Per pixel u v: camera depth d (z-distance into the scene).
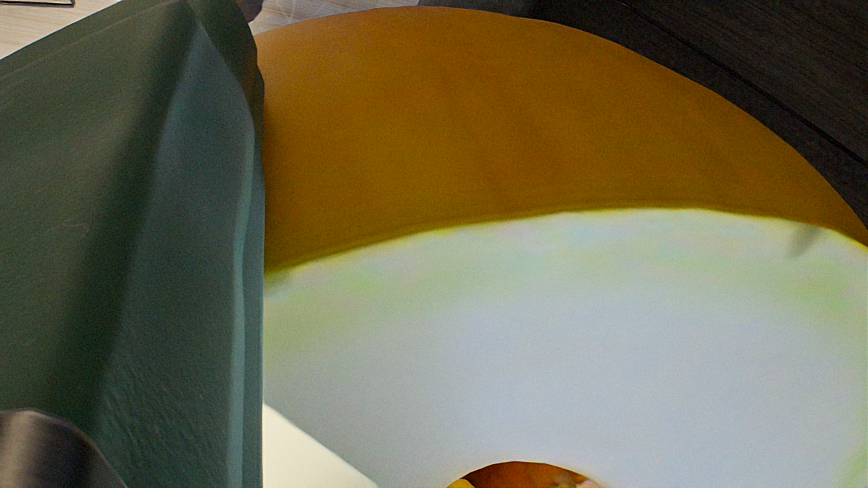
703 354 0.093
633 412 0.099
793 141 0.926
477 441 0.095
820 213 0.084
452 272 0.074
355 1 0.282
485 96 0.082
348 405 0.084
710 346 0.093
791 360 0.100
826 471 0.130
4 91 0.056
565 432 0.098
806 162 0.097
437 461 0.096
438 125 0.078
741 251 0.082
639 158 0.078
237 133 0.058
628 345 0.088
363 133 0.078
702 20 1.044
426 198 0.072
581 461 0.104
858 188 0.851
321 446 0.088
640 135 0.081
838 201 0.091
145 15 0.058
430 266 0.073
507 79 0.085
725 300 0.087
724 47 1.014
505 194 0.073
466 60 0.088
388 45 0.092
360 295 0.073
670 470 0.113
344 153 0.076
